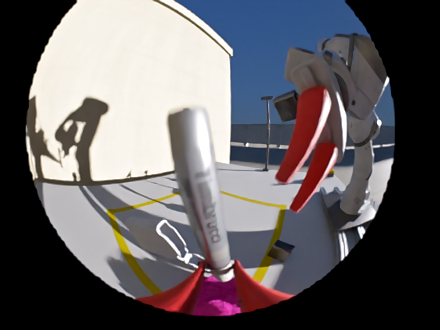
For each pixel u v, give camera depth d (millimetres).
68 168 274
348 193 144
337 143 65
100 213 205
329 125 68
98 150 499
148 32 705
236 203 467
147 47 738
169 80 965
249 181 735
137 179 722
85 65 347
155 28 749
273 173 856
